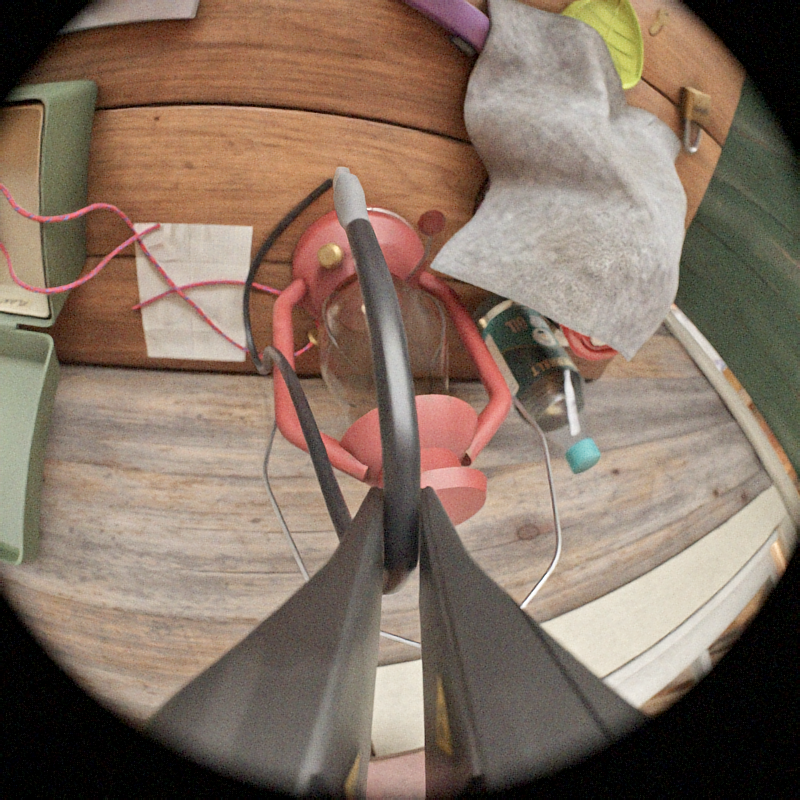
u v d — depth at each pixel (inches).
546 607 14.23
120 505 13.20
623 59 11.64
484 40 10.63
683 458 23.71
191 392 18.65
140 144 11.39
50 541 10.65
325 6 9.73
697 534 18.39
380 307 3.49
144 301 15.69
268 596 12.72
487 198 13.86
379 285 3.64
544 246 11.10
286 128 12.61
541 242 11.24
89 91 8.59
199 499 14.71
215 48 9.88
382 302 3.52
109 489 13.47
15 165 7.95
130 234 13.60
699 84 12.54
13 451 9.86
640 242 9.52
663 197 11.74
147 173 12.23
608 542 17.58
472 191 15.75
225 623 11.18
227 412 18.49
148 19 7.91
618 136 13.55
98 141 10.66
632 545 17.29
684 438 25.41
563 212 11.19
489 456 20.59
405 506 3.11
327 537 15.18
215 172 13.04
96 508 12.64
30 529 8.22
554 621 12.86
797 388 23.02
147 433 16.29
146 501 13.79
